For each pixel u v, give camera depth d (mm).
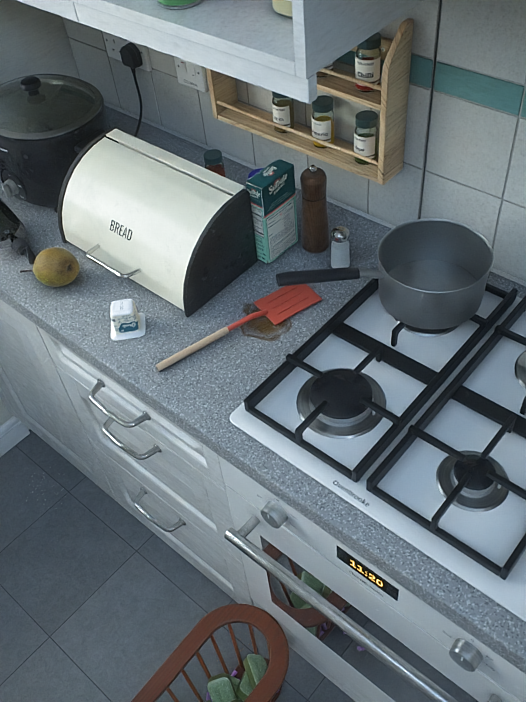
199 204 1248
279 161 1287
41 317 1320
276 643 1517
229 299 1311
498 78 1071
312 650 1517
